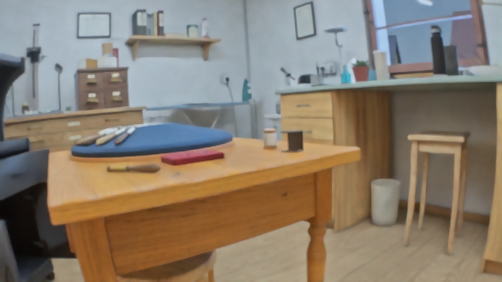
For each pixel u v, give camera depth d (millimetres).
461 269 1184
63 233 1328
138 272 649
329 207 651
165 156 562
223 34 3400
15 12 2168
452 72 1344
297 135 616
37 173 1162
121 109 2172
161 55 3029
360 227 1927
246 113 3638
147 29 2736
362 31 2297
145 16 2695
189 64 3206
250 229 546
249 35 3527
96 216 344
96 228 394
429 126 1942
